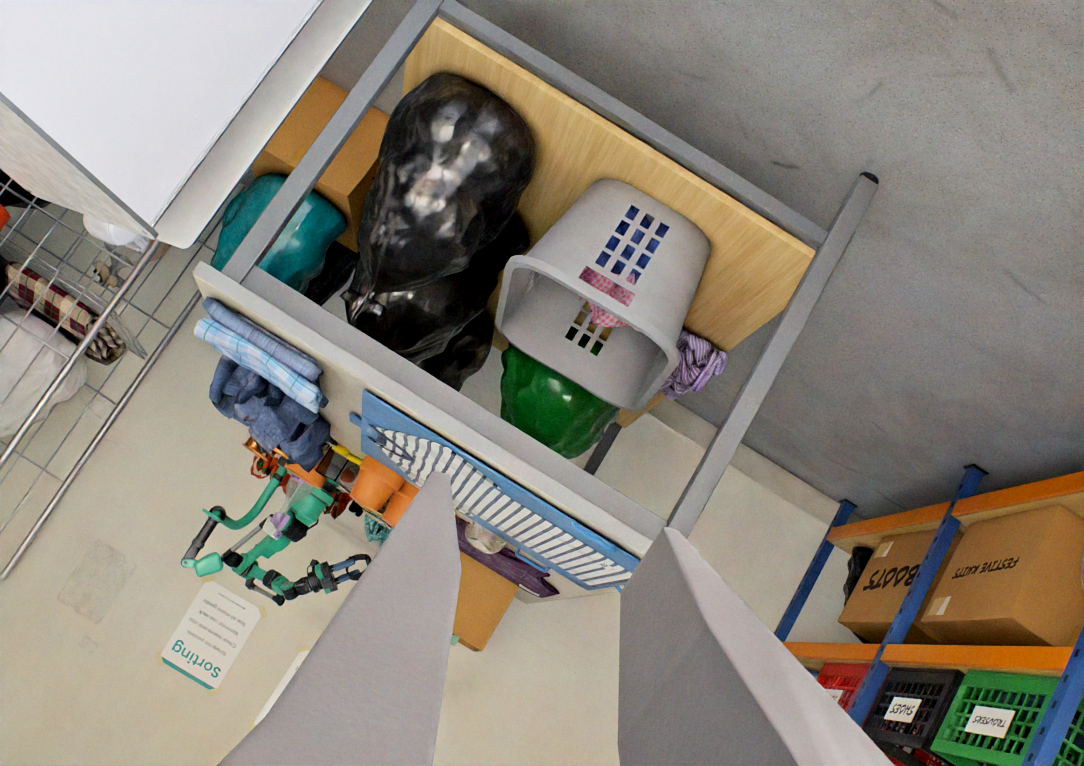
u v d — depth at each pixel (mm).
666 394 2969
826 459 3761
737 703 86
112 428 3806
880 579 3404
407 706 70
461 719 3761
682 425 4065
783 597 3992
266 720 65
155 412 3837
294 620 3757
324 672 71
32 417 3069
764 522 4039
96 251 3924
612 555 2082
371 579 82
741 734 85
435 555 89
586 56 2419
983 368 2652
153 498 3777
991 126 1907
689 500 2035
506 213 2403
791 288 2369
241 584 3758
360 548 3835
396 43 2144
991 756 2294
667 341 2238
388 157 2292
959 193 2121
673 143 2186
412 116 2271
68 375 3363
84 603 3676
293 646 3739
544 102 2248
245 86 1865
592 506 1978
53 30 1603
